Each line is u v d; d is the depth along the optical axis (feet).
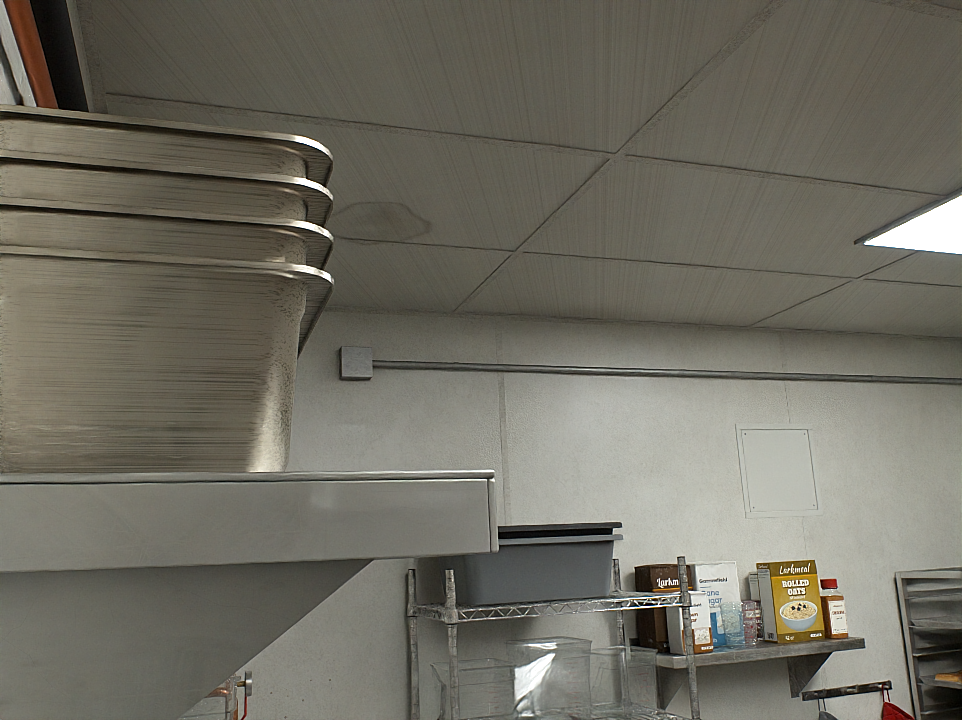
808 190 6.804
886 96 5.394
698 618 8.891
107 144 1.279
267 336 1.302
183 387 1.248
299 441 8.843
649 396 10.307
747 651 8.901
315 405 8.985
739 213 7.216
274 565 1.332
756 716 9.766
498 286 8.876
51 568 1.006
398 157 5.940
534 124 5.570
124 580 1.258
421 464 9.202
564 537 7.990
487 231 7.367
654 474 10.079
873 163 6.358
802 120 5.664
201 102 5.112
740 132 5.796
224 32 4.451
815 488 10.756
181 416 1.240
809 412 11.019
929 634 10.814
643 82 5.123
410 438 9.231
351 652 8.513
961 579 11.187
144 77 4.819
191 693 1.251
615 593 8.794
